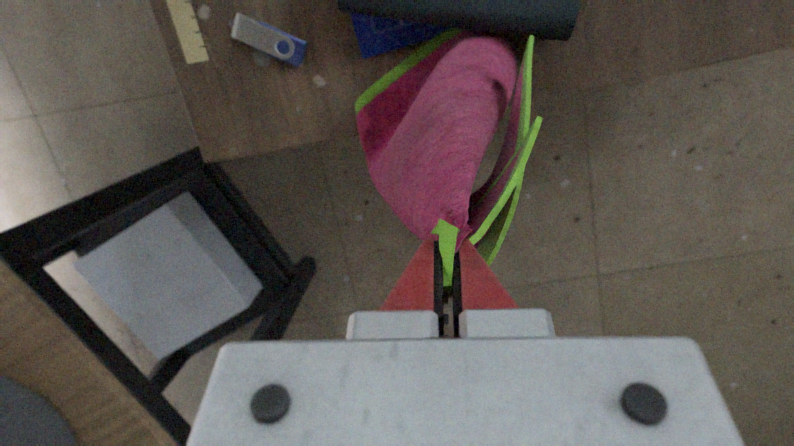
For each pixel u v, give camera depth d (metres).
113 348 0.680
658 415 0.079
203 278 1.095
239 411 0.086
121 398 0.652
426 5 0.349
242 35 0.402
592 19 0.398
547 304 1.357
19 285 0.616
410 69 0.412
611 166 1.234
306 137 0.435
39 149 1.281
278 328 1.031
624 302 1.346
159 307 1.122
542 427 0.081
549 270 1.326
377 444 0.080
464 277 0.129
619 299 1.343
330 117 0.429
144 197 0.883
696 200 1.252
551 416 0.082
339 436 0.082
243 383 0.090
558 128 1.211
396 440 0.081
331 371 0.090
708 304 1.337
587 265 1.317
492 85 0.286
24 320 0.620
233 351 0.094
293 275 1.209
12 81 1.233
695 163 1.225
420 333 0.111
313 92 0.423
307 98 0.425
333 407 0.085
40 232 0.675
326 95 0.423
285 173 1.273
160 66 1.205
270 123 0.433
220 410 0.086
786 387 1.402
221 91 0.426
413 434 0.081
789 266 1.296
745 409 1.430
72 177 1.300
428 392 0.086
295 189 1.285
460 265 0.134
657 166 1.230
